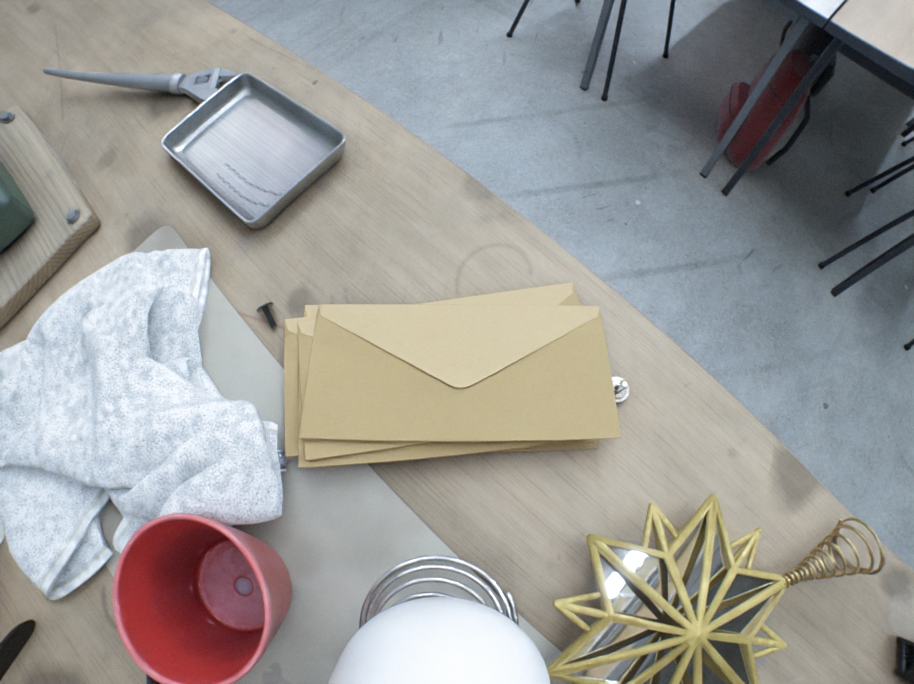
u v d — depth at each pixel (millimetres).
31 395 354
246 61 507
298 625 325
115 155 463
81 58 522
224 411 332
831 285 1445
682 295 1411
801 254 1478
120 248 424
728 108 1460
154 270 406
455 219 438
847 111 1747
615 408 357
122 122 480
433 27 1761
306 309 403
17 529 305
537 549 352
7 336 392
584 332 390
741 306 1406
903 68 819
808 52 1497
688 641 276
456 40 1735
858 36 838
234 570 328
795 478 369
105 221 435
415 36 1740
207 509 290
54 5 561
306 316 401
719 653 295
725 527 327
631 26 1816
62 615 314
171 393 336
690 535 328
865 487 1223
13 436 341
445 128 1583
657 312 1391
